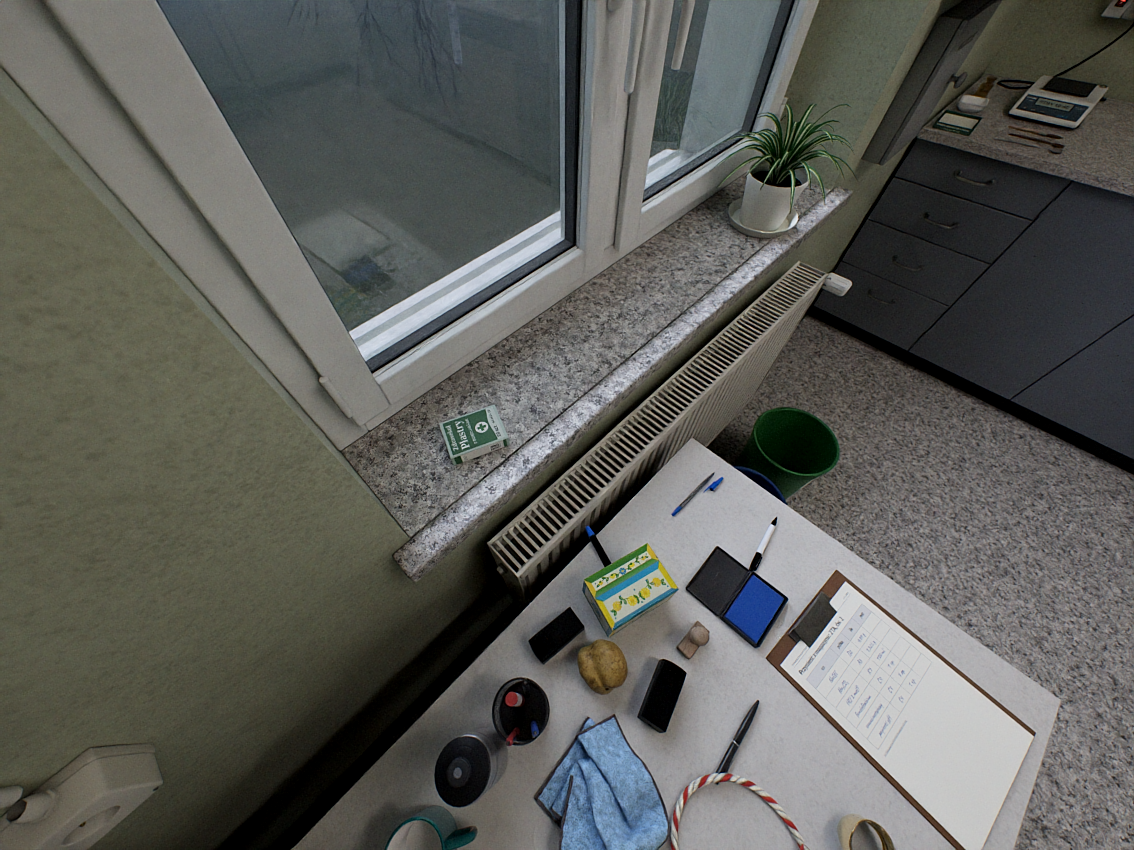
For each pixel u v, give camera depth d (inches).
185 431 12.90
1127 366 59.16
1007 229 59.50
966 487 67.02
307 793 42.01
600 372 33.40
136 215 15.80
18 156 7.89
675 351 35.49
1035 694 27.52
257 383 13.59
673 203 40.44
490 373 33.70
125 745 19.16
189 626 17.75
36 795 16.46
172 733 21.21
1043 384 66.73
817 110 43.84
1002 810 24.57
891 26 36.94
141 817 23.71
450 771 19.71
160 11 12.99
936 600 58.10
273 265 19.16
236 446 14.38
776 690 27.99
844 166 45.35
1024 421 73.38
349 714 37.31
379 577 26.65
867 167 52.51
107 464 11.94
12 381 9.60
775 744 26.45
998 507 65.08
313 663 27.20
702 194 43.42
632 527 34.39
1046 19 62.16
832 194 46.43
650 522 34.58
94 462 11.68
